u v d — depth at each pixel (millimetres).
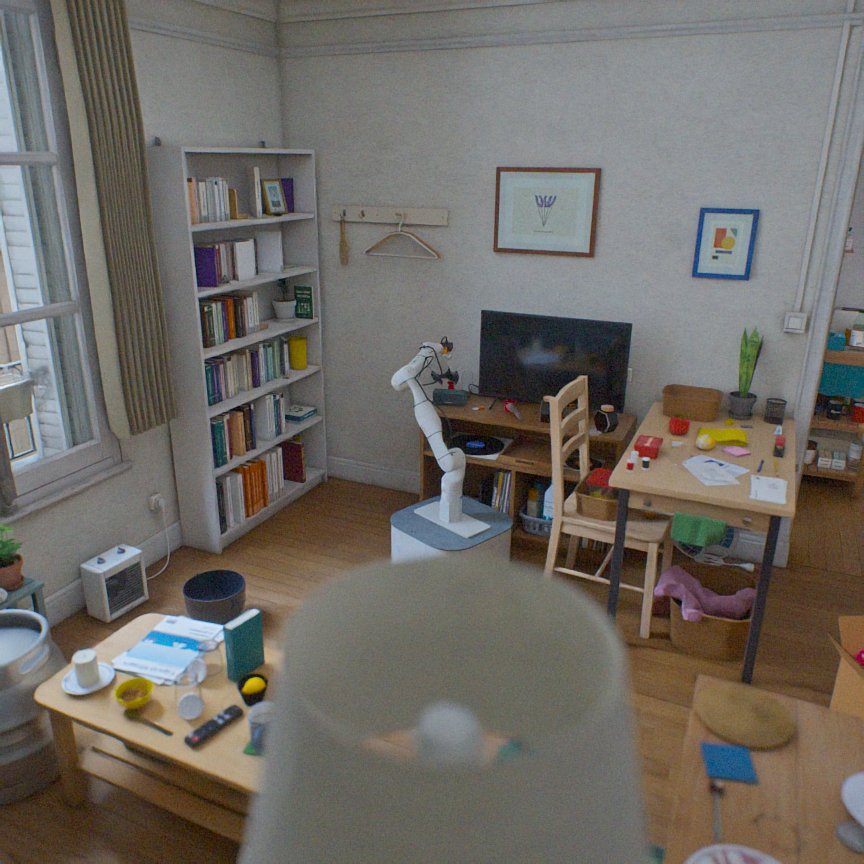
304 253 4118
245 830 2016
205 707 2093
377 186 3924
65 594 3170
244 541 3835
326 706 743
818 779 1410
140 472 3476
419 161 3787
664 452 3002
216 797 2119
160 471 3594
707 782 1402
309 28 3818
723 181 3241
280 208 3910
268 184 3849
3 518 2837
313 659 685
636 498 2784
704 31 3095
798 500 4342
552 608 684
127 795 2305
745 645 3039
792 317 3264
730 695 1615
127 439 3373
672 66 3190
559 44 3350
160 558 3662
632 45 3230
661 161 3320
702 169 3261
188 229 3181
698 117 3207
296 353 4185
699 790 1384
